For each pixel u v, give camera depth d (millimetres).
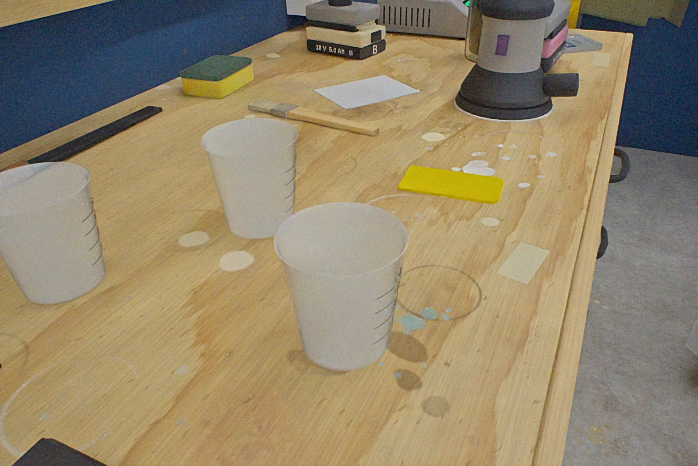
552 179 532
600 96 725
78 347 352
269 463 280
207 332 361
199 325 367
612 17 2348
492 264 418
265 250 440
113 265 426
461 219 473
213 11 872
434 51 925
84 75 684
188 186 534
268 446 288
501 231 456
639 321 1663
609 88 751
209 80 732
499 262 420
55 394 320
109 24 701
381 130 642
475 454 282
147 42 764
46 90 642
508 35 627
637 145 2688
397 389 318
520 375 325
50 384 326
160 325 368
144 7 746
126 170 566
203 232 464
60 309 384
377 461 279
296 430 296
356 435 293
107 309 383
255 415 305
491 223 467
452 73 821
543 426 296
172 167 570
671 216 2163
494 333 355
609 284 1815
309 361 338
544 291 390
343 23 874
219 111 705
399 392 316
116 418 305
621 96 724
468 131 635
